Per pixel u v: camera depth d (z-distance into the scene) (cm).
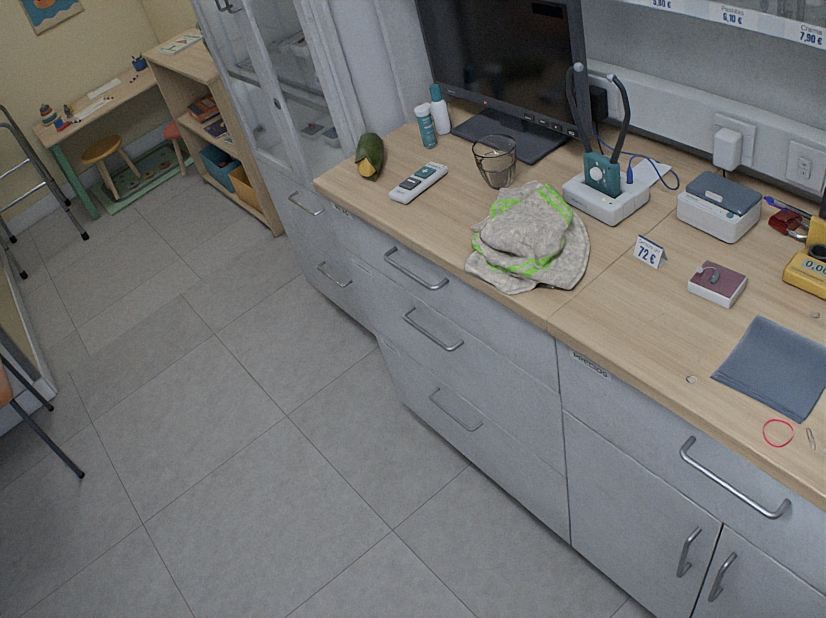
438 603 163.8
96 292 306.1
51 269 335.0
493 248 111.3
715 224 101.9
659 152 124.2
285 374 235.6
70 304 305.0
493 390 137.7
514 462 153.0
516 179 128.3
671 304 96.4
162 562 190.9
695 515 99.5
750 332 88.0
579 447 120.2
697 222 105.2
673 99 112.3
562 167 127.7
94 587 189.2
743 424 79.3
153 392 245.8
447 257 116.4
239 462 212.1
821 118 93.7
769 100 100.1
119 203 364.5
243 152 268.5
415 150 145.2
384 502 189.2
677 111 113.2
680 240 105.5
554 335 101.2
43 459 234.4
